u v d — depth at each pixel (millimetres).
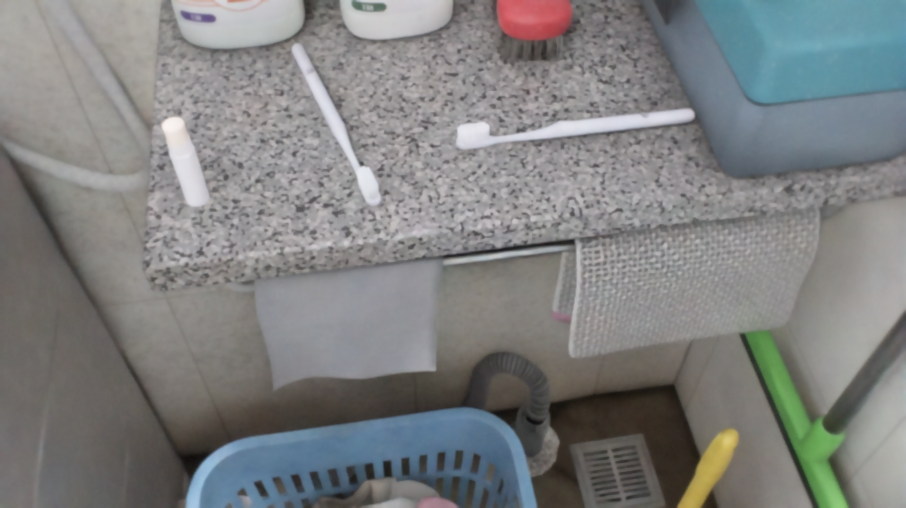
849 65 546
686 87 666
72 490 819
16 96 806
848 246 905
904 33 540
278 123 656
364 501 1140
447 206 606
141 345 1151
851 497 960
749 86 558
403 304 681
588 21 733
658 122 648
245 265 586
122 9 753
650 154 638
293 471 1083
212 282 595
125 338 1133
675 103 672
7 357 715
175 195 611
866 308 886
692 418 1431
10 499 684
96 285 1039
